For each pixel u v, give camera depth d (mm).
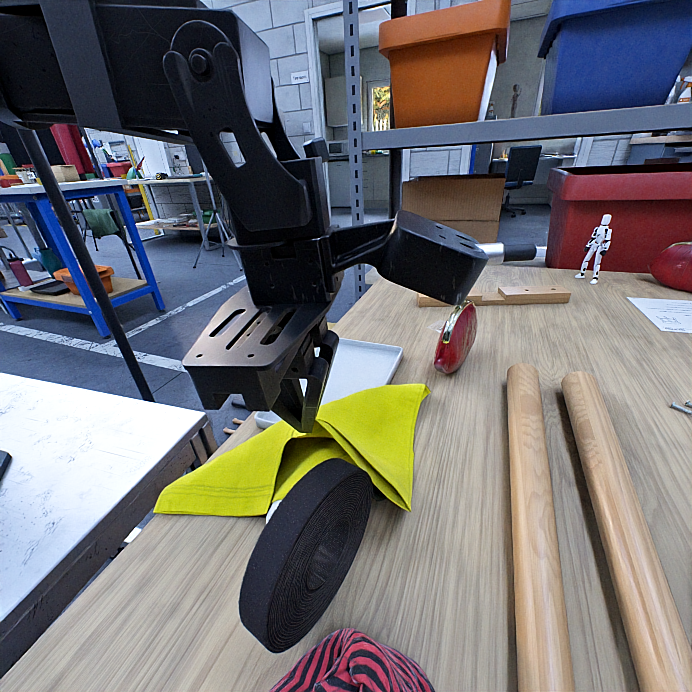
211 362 138
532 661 183
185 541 276
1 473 401
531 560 224
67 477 395
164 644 217
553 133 739
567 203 866
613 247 852
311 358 198
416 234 144
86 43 123
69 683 203
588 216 835
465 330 429
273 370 148
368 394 387
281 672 202
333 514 199
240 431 385
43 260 2359
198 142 134
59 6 119
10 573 302
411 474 315
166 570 256
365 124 6225
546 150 5426
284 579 169
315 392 199
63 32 123
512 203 5947
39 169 791
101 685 201
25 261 3127
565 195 819
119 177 5850
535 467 284
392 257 152
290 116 3573
